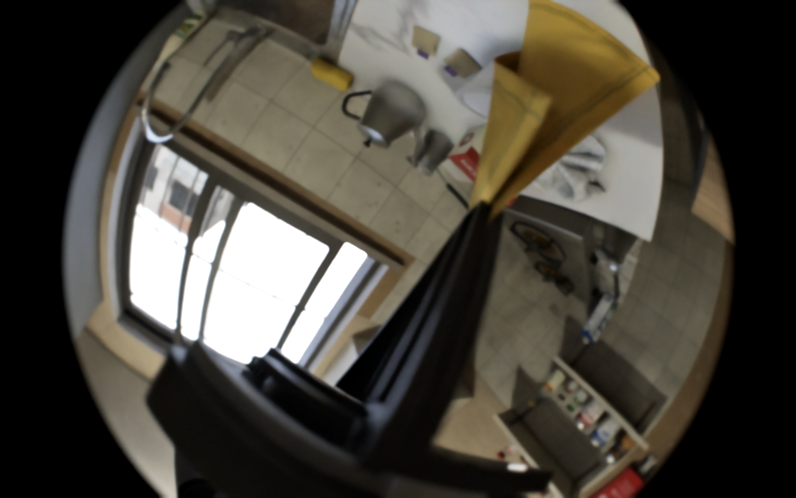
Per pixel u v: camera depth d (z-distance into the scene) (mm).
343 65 333
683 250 291
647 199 129
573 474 294
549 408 581
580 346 618
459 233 70
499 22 98
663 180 408
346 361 736
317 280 724
